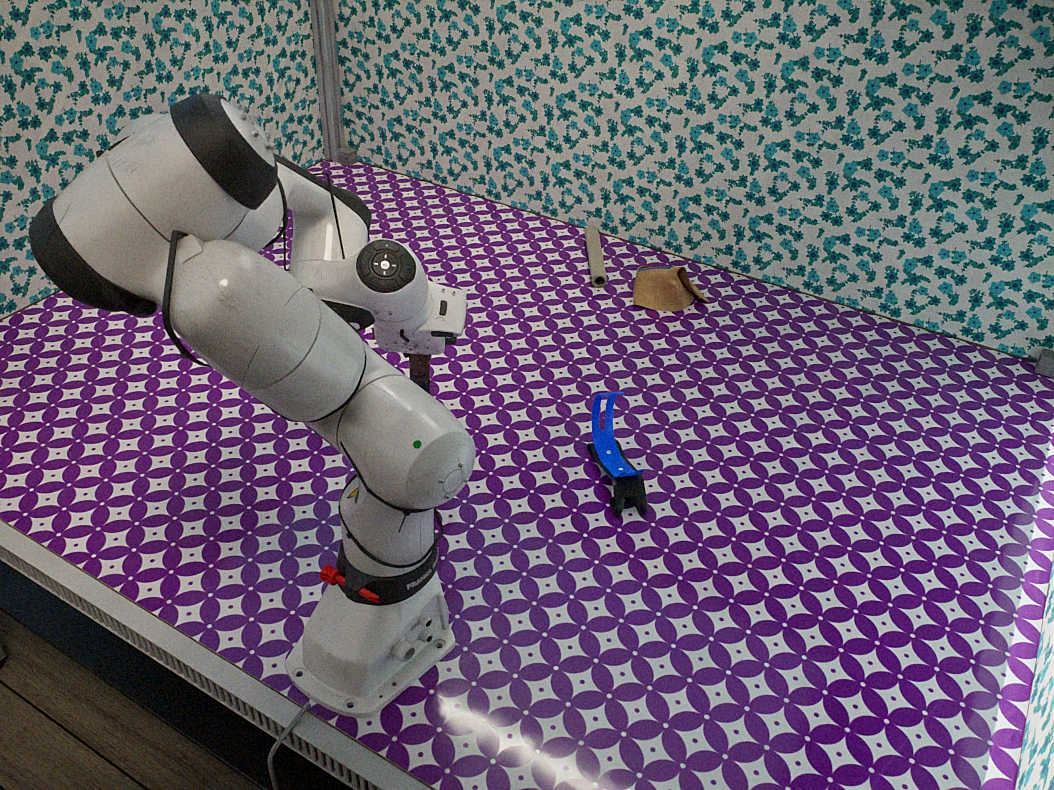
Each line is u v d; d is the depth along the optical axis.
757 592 1.238
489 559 1.272
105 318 1.731
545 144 2.025
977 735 1.073
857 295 1.820
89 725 1.828
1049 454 1.490
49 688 1.893
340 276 1.098
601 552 1.288
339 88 2.251
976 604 1.232
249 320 0.745
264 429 1.483
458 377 1.613
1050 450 1.498
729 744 1.054
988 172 1.578
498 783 1.008
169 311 0.738
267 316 0.755
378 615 1.068
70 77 1.668
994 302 1.686
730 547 1.303
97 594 1.206
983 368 1.683
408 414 0.908
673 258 1.986
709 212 1.898
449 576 1.245
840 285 1.828
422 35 2.048
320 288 1.109
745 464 1.448
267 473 1.399
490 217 2.120
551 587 1.234
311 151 2.300
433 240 2.021
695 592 1.235
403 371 1.622
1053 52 1.440
